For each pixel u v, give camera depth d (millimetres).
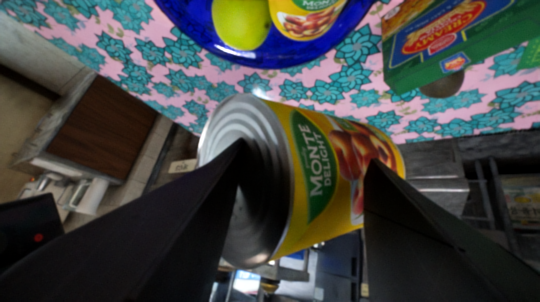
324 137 90
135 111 1723
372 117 537
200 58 470
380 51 379
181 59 483
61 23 455
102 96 1549
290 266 5756
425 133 554
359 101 496
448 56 231
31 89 2152
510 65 359
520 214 1764
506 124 476
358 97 486
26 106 2123
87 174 1493
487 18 205
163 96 624
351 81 450
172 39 439
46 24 466
